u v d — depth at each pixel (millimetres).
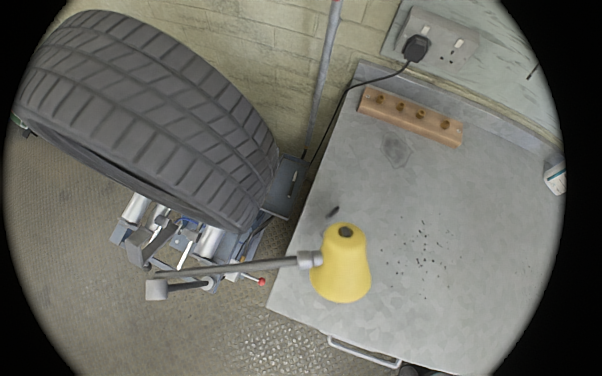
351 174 582
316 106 733
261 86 904
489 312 475
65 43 298
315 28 608
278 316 1271
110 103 297
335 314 478
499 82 501
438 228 540
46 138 521
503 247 525
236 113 400
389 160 597
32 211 1428
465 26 434
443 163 597
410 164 594
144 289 1299
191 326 1242
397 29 508
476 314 474
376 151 605
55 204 1451
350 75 702
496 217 550
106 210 1448
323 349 1217
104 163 673
